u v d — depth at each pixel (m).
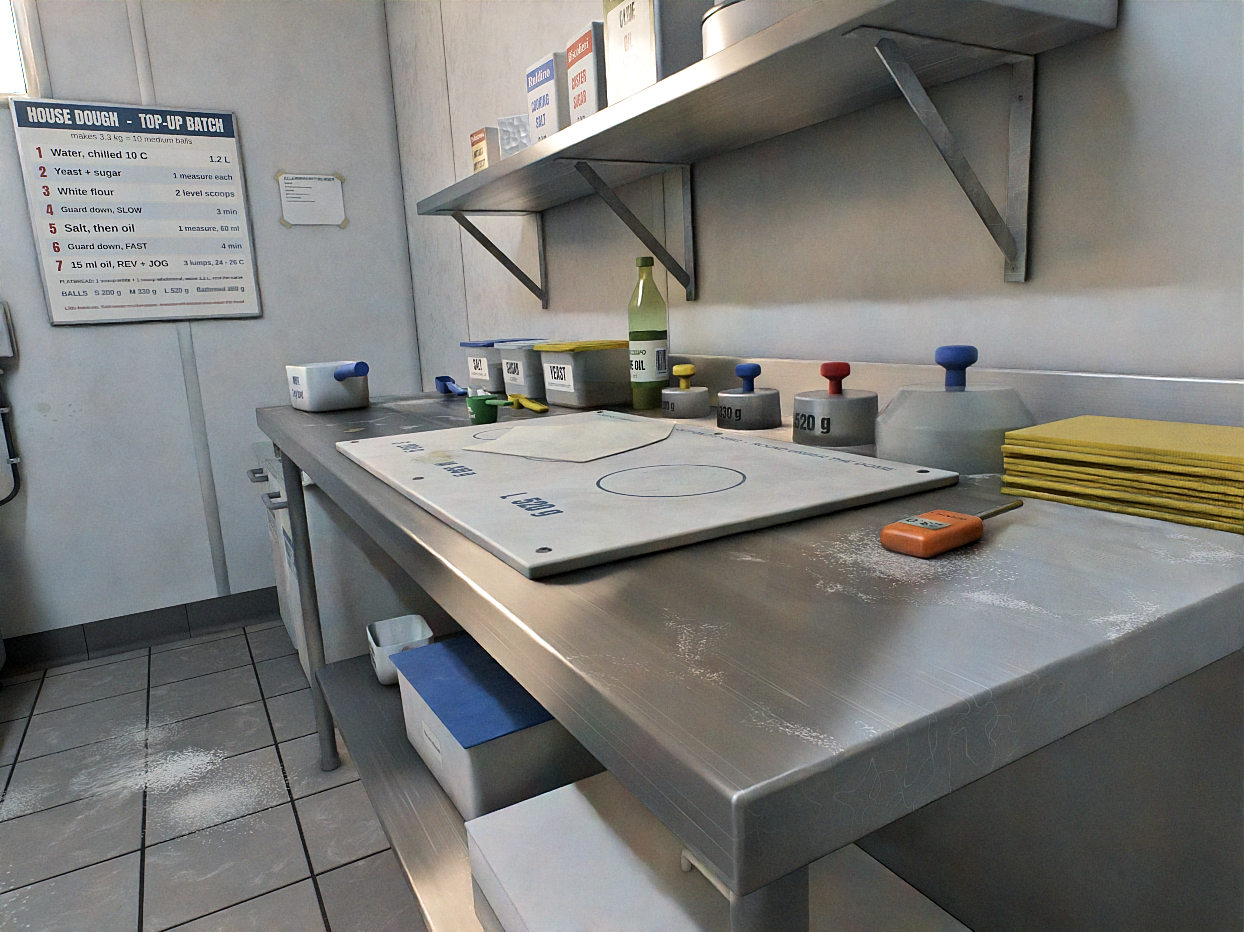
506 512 0.708
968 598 0.488
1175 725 0.846
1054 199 0.881
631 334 1.433
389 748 1.563
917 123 1.020
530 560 0.568
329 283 2.962
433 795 1.402
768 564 0.570
